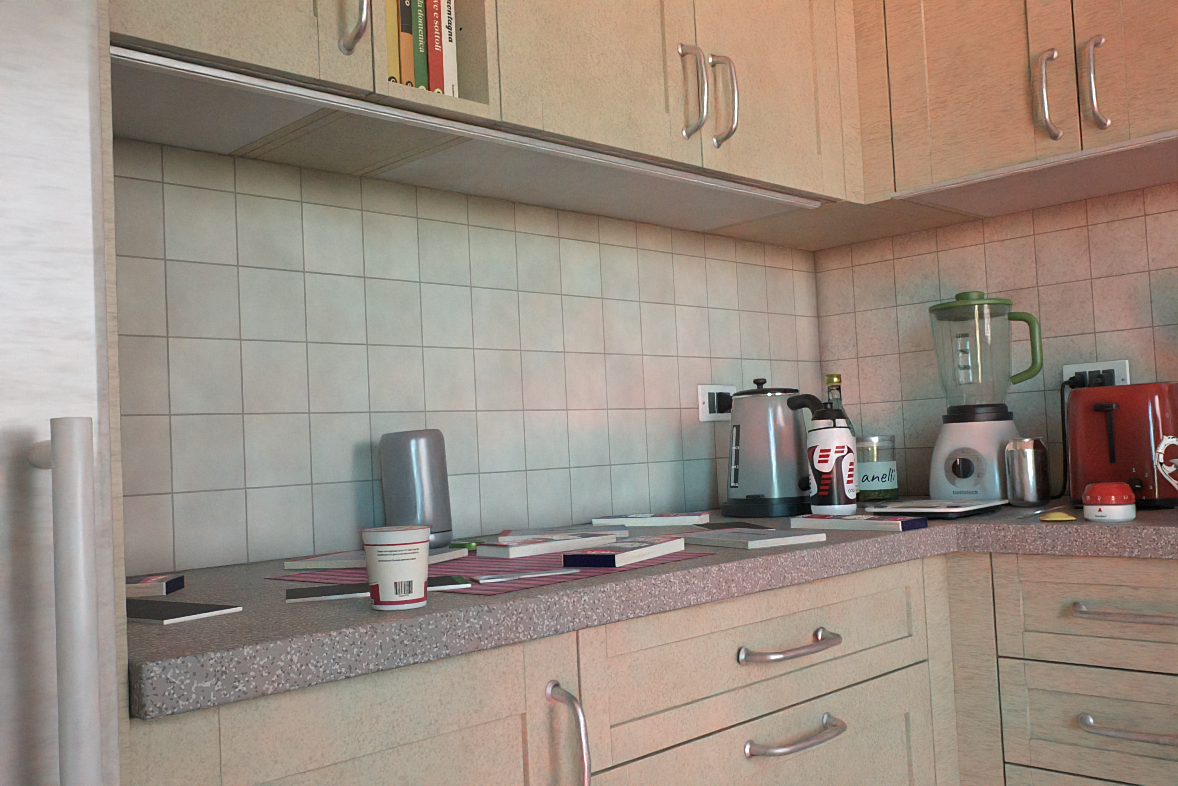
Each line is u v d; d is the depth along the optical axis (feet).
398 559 3.091
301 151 4.836
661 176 5.438
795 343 7.814
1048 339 6.825
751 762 4.153
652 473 6.664
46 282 2.206
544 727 3.437
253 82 3.858
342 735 2.936
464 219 5.763
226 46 3.696
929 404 7.399
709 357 7.122
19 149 2.186
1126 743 4.739
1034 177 6.017
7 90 2.178
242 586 3.908
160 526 4.527
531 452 5.987
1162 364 6.354
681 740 3.883
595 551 4.031
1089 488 4.918
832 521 5.112
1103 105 5.541
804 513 6.109
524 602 3.250
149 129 4.420
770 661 4.107
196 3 3.630
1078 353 6.695
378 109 4.224
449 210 5.697
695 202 6.238
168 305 4.612
